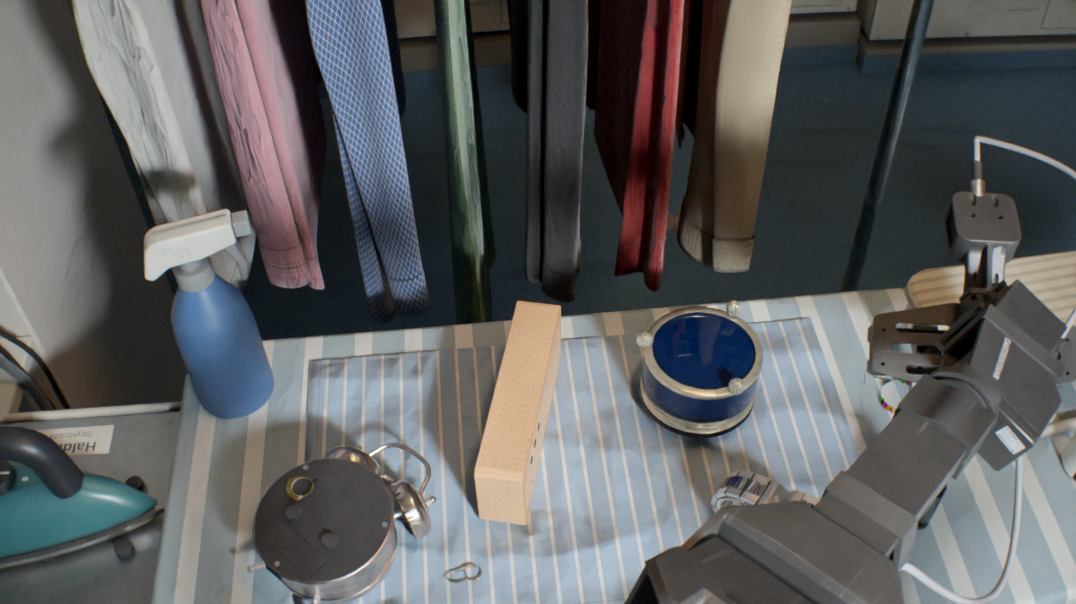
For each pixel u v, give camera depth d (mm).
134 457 978
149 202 1062
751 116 1025
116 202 1528
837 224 2446
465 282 1198
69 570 892
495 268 2375
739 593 418
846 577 439
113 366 1461
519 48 1386
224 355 908
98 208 1449
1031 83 2843
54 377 1255
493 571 852
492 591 839
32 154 1226
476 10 2717
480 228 1320
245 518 896
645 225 1208
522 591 838
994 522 867
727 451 928
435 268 2381
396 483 861
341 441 948
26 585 881
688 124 1414
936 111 2752
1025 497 882
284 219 1038
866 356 1003
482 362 1009
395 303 1184
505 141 2699
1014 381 554
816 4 2782
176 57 1069
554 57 964
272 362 1020
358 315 2286
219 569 861
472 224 1174
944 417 525
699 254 1228
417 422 961
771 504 470
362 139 1023
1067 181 2540
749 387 893
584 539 871
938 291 894
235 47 897
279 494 840
